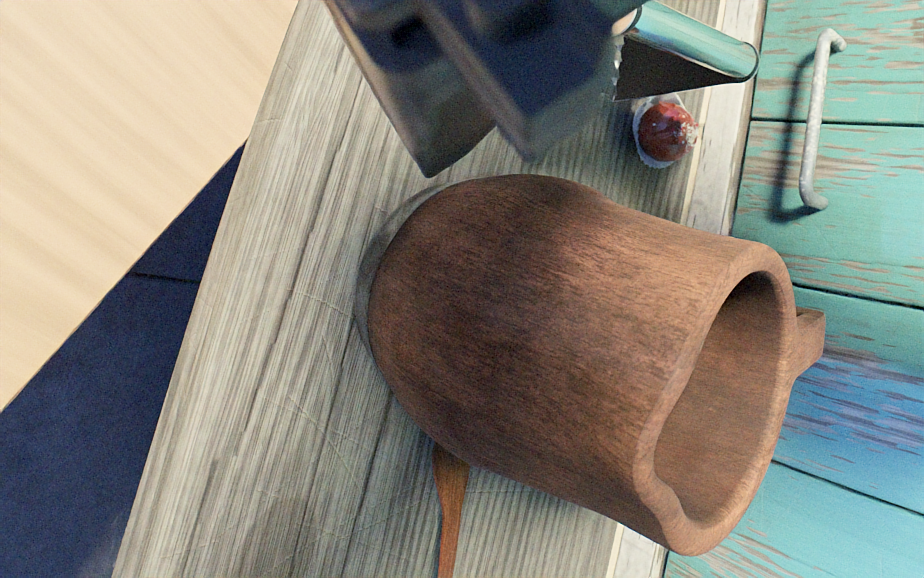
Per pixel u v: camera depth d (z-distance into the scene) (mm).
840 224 407
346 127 273
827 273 398
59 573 721
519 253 215
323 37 268
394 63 67
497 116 60
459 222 238
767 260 210
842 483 333
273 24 310
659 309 178
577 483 172
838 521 324
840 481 334
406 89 70
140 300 865
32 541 705
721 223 455
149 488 207
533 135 56
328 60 269
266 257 239
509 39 56
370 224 278
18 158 218
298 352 244
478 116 132
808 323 251
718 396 239
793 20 497
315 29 267
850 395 354
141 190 254
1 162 213
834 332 377
